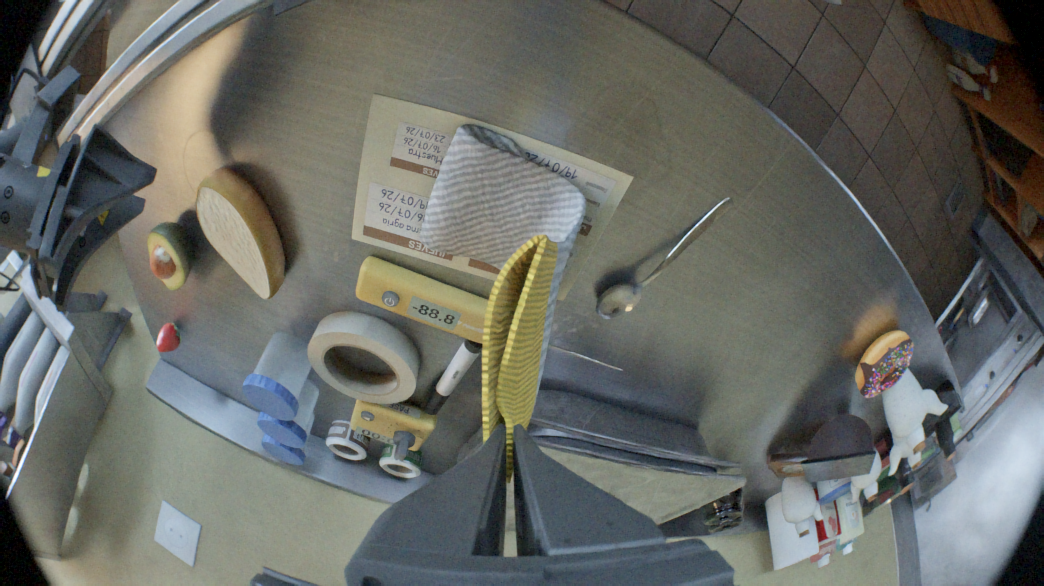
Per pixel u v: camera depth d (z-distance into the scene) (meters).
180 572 0.255
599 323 0.330
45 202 0.064
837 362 0.365
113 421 0.327
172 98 0.183
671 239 0.270
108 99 0.128
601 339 0.343
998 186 0.557
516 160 0.225
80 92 0.604
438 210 0.244
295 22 0.168
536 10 0.173
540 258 0.123
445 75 0.201
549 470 0.089
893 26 0.538
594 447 0.345
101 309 0.415
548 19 0.177
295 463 0.435
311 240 0.283
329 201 0.259
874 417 0.485
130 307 0.472
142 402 0.394
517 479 0.102
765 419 0.446
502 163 0.225
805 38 0.727
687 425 0.447
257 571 0.346
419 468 0.500
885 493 0.725
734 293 0.301
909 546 0.877
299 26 0.170
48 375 0.182
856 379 0.359
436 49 0.190
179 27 0.121
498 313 0.131
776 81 0.852
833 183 0.221
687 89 0.197
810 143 0.962
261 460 0.474
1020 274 0.489
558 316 0.326
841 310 0.307
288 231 0.277
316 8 0.164
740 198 0.242
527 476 0.086
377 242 0.282
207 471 0.406
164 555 0.255
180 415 0.433
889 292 0.286
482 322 0.307
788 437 0.492
